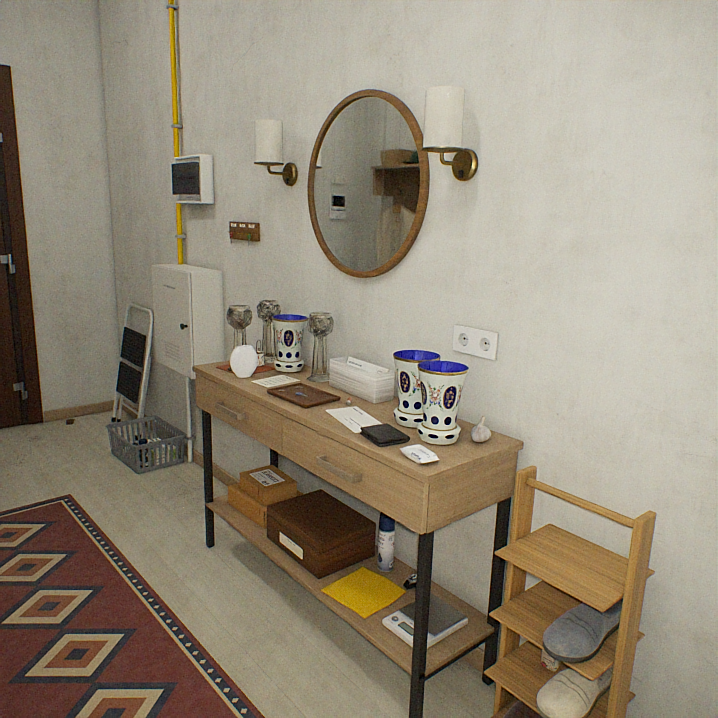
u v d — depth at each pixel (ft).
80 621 6.935
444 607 6.141
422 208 6.165
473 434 5.503
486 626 6.025
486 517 6.097
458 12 5.602
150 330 12.120
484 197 5.634
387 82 6.409
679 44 4.210
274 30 7.849
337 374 7.090
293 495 8.053
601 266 4.844
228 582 7.775
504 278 5.574
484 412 5.950
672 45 4.245
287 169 7.900
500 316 5.661
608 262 4.795
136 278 12.687
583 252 4.947
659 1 4.275
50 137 12.375
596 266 4.876
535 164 5.184
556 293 5.182
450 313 6.130
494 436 5.724
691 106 4.200
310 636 6.828
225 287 9.732
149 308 12.337
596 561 4.770
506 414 5.747
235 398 7.206
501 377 5.739
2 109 11.724
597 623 4.587
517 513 4.994
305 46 7.397
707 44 4.079
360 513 7.707
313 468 6.099
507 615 4.970
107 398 14.142
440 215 6.072
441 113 5.282
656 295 4.541
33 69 11.961
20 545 8.445
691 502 4.531
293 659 6.469
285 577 7.917
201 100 9.580
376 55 6.485
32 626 6.830
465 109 5.677
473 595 6.367
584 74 4.757
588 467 5.152
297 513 7.289
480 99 5.534
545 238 5.198
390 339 6.869
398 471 5.108
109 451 11.830
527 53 5.114
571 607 5.096
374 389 6.571
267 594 7.555
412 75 6.129
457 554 6.474
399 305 6.688
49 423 13.252
